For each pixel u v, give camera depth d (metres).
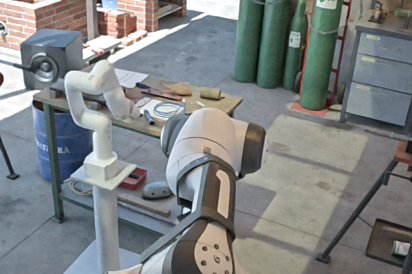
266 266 2.864
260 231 3.127
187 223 0.722
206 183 0.772
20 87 4.745
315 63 4.410
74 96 2.180
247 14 4.772
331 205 3.394
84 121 2.238
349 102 4.324
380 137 4.259
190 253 0.660
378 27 3.995
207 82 5.059
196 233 0.689
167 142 1.037
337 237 2.781
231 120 0.969
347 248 3.027
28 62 4.586
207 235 0.694
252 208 3.324
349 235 3.132
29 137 3.958
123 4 6.339
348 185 3.611
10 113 4.286
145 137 4.053
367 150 4.057
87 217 3.154
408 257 2.174
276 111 4.578
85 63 5.200
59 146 3.303
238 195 3.441
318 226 3.195
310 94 4.549
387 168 2.406
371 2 4.439
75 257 2.843
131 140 4.000
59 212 3.072
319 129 4.324
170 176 0.872
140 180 3.121
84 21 5.822
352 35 4.665
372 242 2.455
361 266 2.896
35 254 2.843
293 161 3.855
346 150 4.040
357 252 2.999
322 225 3.206
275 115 4.508
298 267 2.868
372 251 2.398
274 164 3.804
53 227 3.053
